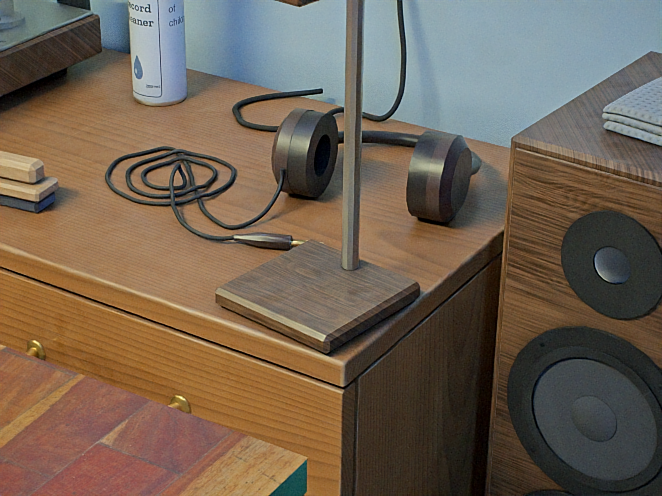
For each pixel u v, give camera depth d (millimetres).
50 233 1281
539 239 1149
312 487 1168
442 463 1318
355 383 1129
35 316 1272
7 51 1506
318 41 1579
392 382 1179
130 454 975
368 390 1144
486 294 1304
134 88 1552
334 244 1269
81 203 1335
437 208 1274
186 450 980
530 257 1160
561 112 1175
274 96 1566
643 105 1129
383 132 1454
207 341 1173
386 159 1432
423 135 1286
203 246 1263
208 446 985
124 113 1528
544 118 1163
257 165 1415
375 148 1455
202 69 1683
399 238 1281
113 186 1359
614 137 1131
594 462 1194
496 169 1414
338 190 1367
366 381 1137
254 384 1158
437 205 1272
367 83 1566
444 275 1222
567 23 1411
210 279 1210
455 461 1345
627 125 1132
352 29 1095
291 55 1606
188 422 1009
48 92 1578
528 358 1194
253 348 1143
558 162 1111
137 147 1450
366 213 1324
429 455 1287
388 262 1241
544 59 1440
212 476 955
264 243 1254
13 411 1019
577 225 1119
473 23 1467
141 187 1367
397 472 1236
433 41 1501
